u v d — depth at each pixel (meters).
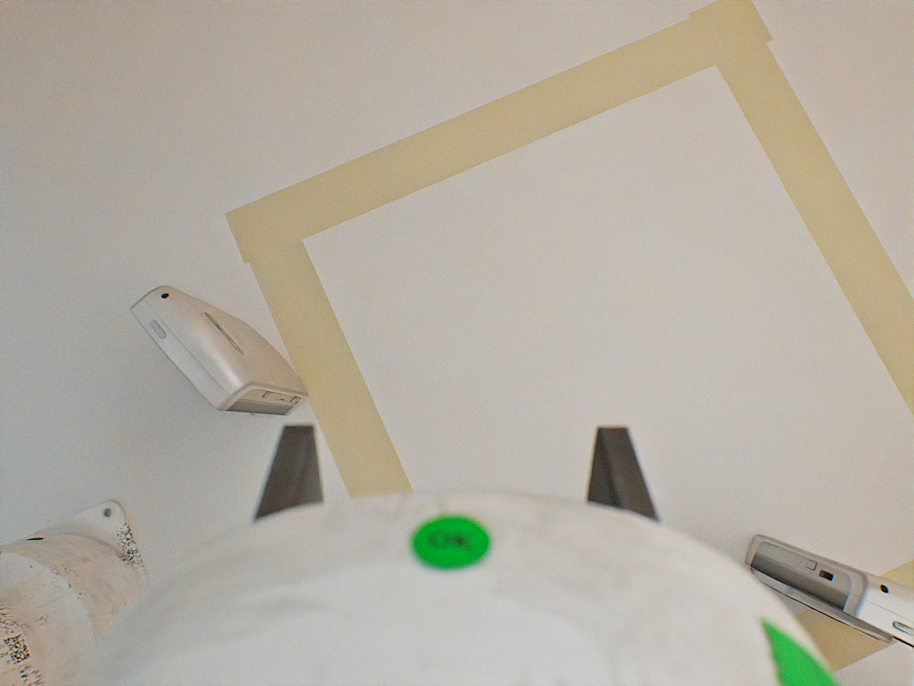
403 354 0.469
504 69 0.497
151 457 0.462
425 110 0.494
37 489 0.460
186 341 0.334
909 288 0.470
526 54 0.499
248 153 0.491
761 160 0.485
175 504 0.457
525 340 0.469
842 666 0.436
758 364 0.464
